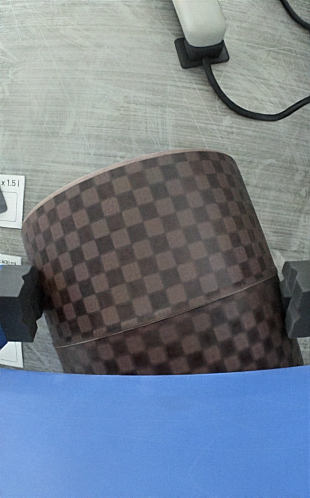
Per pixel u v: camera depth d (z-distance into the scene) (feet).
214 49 0.957
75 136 1.148
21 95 1.123
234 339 0.293
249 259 0.324
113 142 1.148
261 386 0.180
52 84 1.113
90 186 0.311
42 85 1.114
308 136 1.113
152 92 1.109
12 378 0.190
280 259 1.205
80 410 0.171
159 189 0.308
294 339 0.345
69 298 0.320
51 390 0.183
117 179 0.308
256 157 1.138
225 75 1.086
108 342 0.300
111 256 0.302
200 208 0.314
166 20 1.052
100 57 1.089
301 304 0.297
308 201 1.159
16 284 0.314
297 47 1.047
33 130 1.148
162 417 0.167
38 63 1.098
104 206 0.307
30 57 1.093
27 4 1.047
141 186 0.307
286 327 0.329
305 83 1.074
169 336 0.288
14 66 1.101
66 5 1.048
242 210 0.345
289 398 0.169
